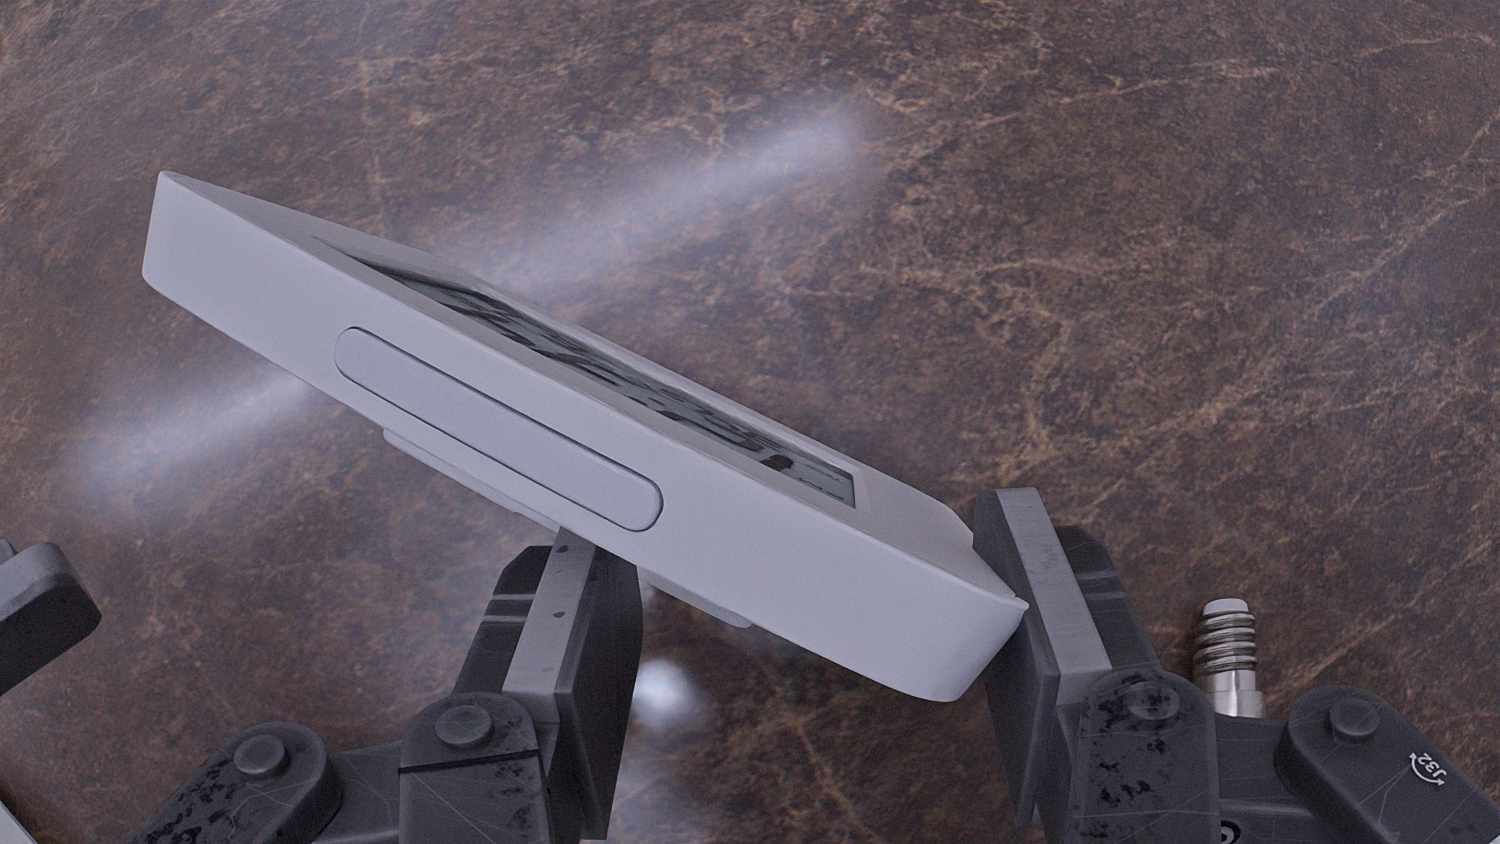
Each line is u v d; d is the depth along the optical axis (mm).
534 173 195
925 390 185
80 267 196
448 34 201
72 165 201
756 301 189
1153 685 75
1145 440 182
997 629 90
